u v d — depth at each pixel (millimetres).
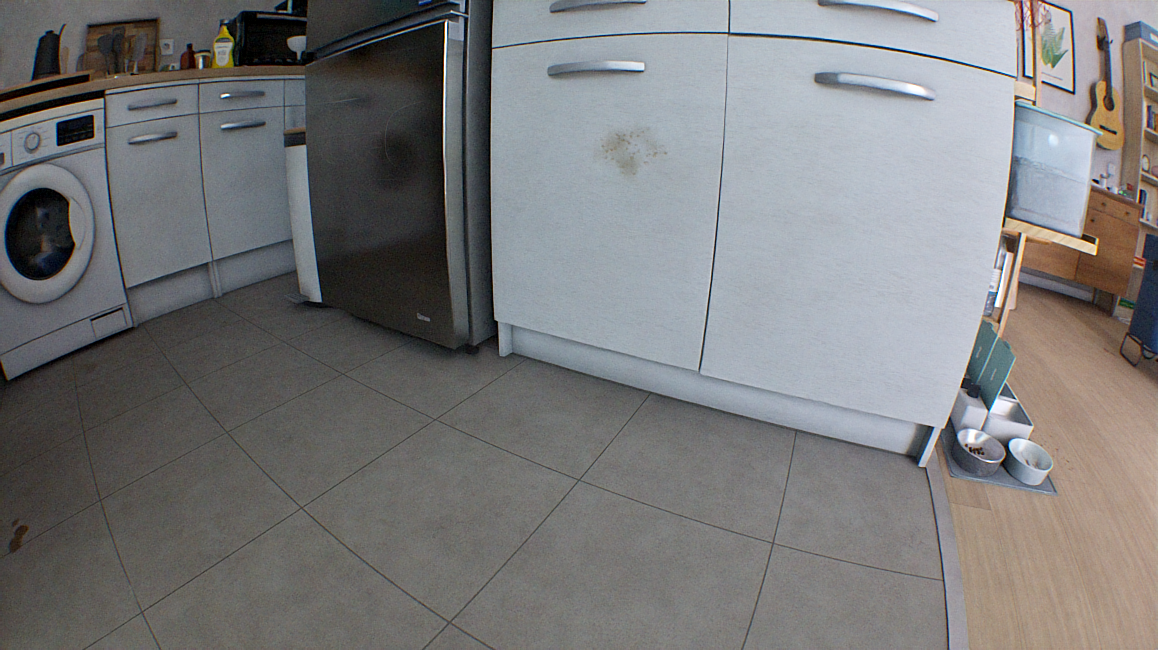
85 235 907
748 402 915
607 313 955
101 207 969
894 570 512
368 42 909
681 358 904
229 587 440
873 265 674
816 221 702
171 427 734
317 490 658
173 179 1223
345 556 543
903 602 455
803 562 557
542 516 660
